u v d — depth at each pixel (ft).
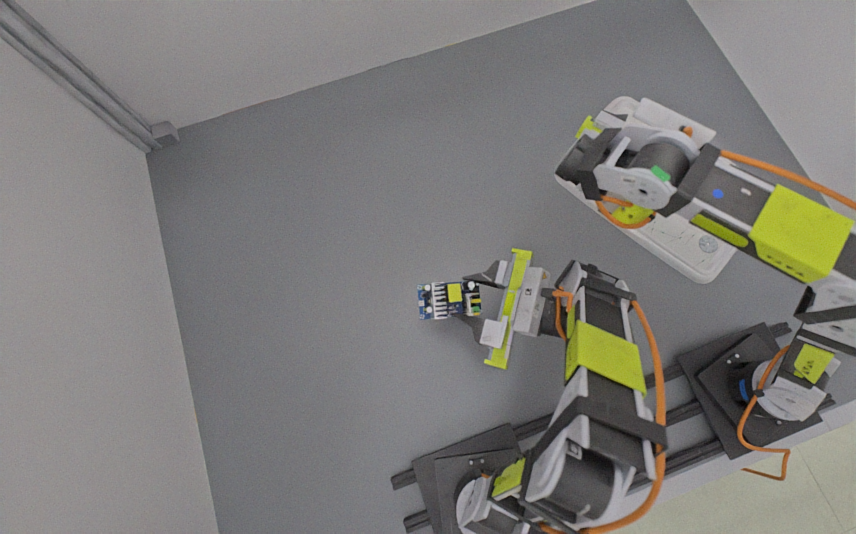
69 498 1.610
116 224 2.507
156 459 2.153
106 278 2.253
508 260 2.897
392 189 3.058
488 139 3.166
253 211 3.021
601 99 3.255
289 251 2.933
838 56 2.636
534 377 2.676
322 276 2.879
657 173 1.489
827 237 1.381
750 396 2.351
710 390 2.514
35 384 1.634
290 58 2.991
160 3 2.337
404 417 2.617
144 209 2.881
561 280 2.059
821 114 2.838
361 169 3.107
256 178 3.096
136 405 2.145
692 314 2.778
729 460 2.536
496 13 3.281
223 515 2.475
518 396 2.644
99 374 1.972
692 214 1.521
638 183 1.542
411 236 2.954
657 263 2.879
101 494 1.757
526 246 2.924
